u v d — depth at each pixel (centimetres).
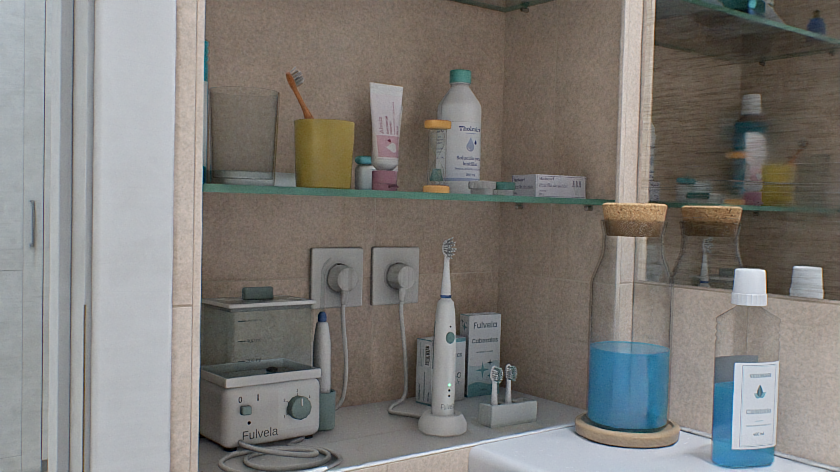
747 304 94.9
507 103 133.4
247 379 95.8
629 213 103.6
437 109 126.4
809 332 98.0
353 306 118.1
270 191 84.1
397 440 102.3
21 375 341.7
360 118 118.1
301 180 91.7
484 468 98.6
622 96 115.1
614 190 116.2
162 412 76.3
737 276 96.0
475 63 130.5
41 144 342.1
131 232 73.9
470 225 131.3
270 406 97.4
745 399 94.2
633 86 116.4
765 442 95.3
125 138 73.2
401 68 122.0
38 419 346.1
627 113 115.9
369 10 118.2
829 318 96.1
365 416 113.6
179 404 78.8
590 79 119.6
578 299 121.5
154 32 74.4
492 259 134.5
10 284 337.7
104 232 72.5
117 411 73.9
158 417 76.1
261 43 108.5
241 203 107.8
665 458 98.3
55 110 75.7
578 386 121.6
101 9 71.6
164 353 76.2
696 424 110.2
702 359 109.5
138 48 73.6
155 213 75.1
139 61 73.7
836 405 95.5
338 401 118.0
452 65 127.7
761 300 94.8
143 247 74.6
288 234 112.1
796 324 99.3
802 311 98.7
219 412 95.1
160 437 76.3
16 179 337.3
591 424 107.5
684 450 101.8
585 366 120.5
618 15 115.6
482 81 131.5
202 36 78.5
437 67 126.0
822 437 96.8
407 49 122.5
